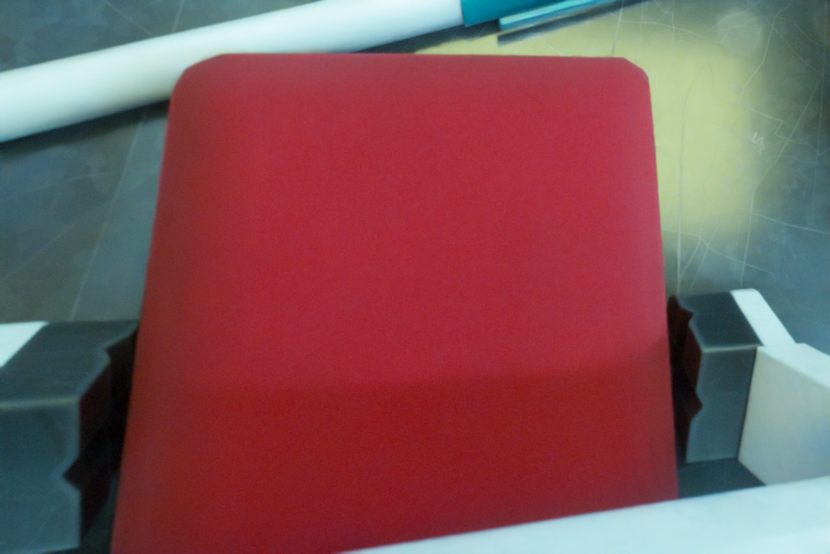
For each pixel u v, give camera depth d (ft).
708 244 0.420
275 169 0.253
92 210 0.329
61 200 0.326
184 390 0.233
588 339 0.274
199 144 0.258
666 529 0.176
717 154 0.439
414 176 0.268
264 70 0.278
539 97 0.300
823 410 0.286
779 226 0.438
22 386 0.228
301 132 0.259
